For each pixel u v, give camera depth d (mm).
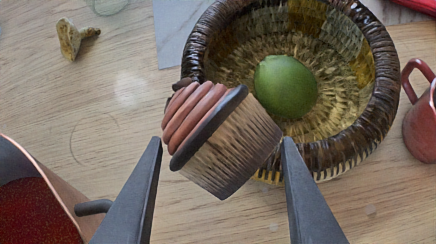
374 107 283
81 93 444
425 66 302
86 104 437
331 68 386
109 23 477
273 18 406
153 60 443
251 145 178
